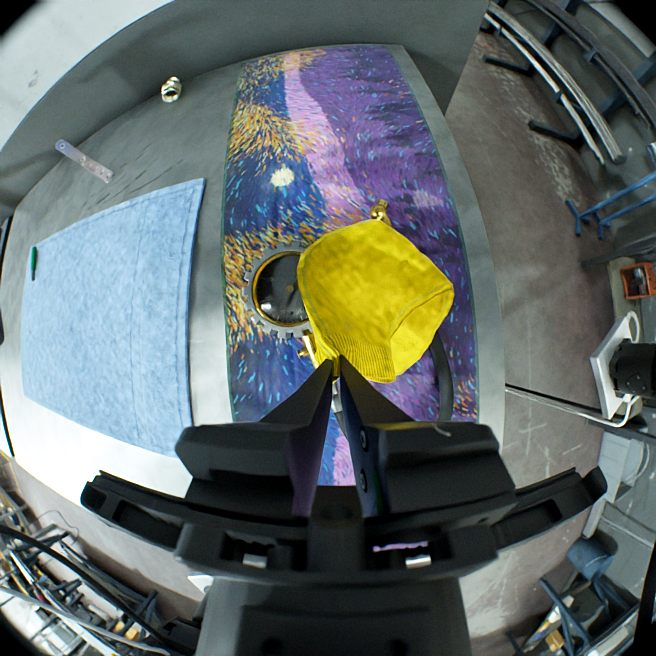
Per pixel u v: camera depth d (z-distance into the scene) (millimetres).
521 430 972
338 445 197
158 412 208
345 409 103
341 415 181
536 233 990
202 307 211
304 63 213
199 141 220
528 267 993
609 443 825
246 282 207
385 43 213
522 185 999
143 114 234
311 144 207
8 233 296
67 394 223
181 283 209
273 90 214
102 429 215
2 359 260
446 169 197
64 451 229
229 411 206
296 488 56
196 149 220
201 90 226
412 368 195
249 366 205
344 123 206
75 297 225
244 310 207
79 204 238
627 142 495
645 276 565
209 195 215
